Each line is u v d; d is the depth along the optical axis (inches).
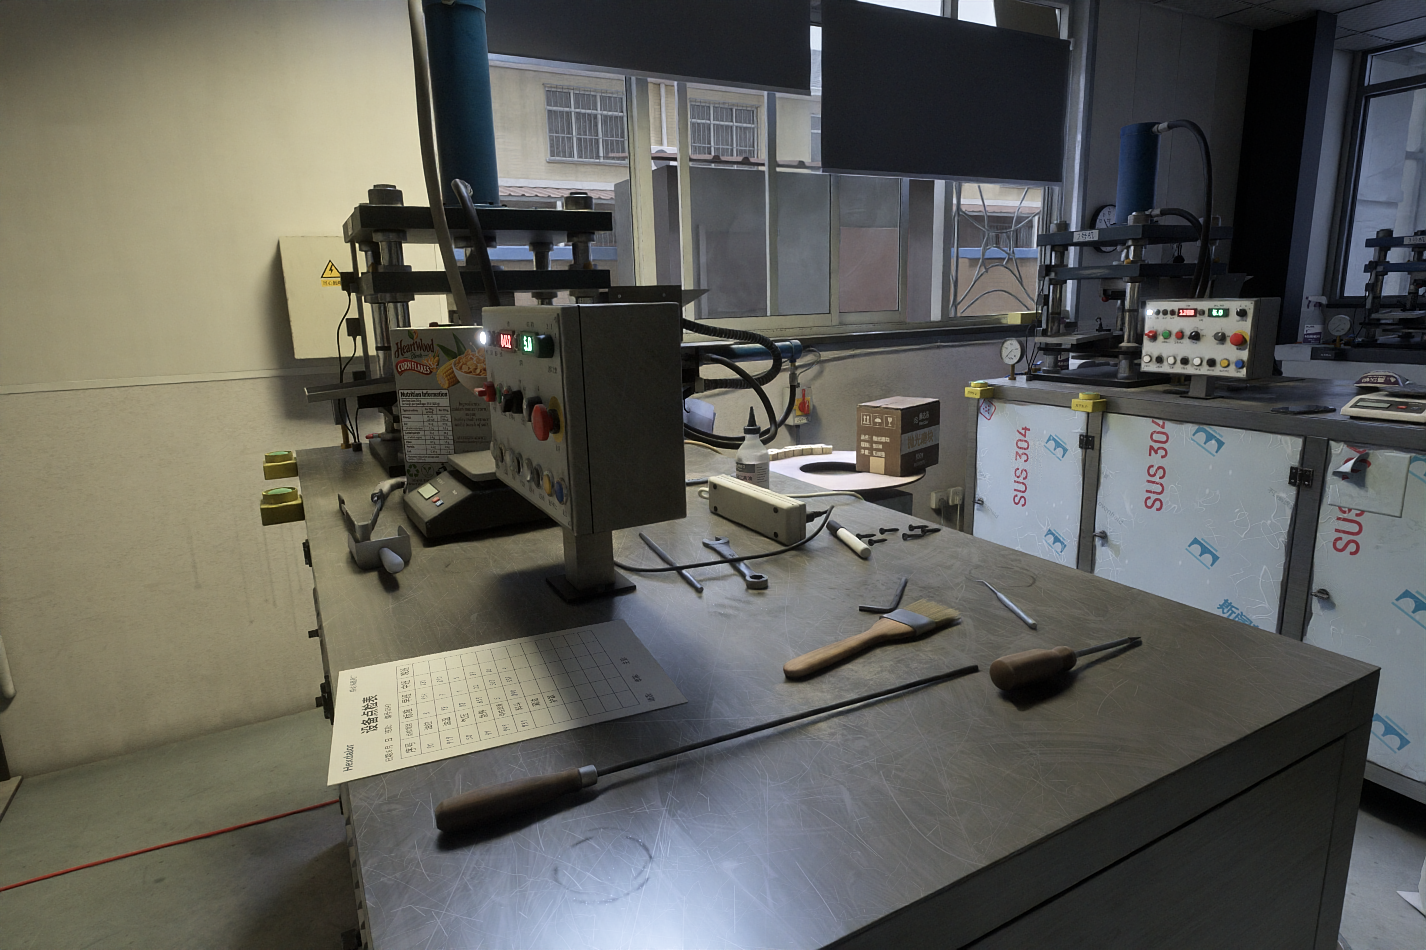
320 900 78.41
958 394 167.61
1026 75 166.35
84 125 92.67
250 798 95.14
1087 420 106.78
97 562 100.40
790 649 32.21
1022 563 41.47
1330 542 83.23
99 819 92.02
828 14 141.34
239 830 89.34
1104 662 30.31
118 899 79.34
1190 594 97.22
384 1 105.10
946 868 19.75
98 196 94.36
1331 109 217.00
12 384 93.50
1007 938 20.76
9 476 94.79
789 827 21.44
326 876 81.70
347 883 80.62
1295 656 30.34
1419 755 78.71
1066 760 24.11
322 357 103.42
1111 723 26.07
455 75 69.20
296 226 104.62
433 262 113.47
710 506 52.82
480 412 57.00
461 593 39.52
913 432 90.01
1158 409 97.88
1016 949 21.04
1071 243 114.91
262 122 100.91
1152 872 23.79
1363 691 28.88
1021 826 21.21
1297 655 30.42
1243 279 122.35
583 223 70.73
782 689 28.96
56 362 95.10
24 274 92.35
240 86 99.18
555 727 26.75
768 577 40.50
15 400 93.87
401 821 22.17
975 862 19.93
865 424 90.95
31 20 88.97
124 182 95.31
